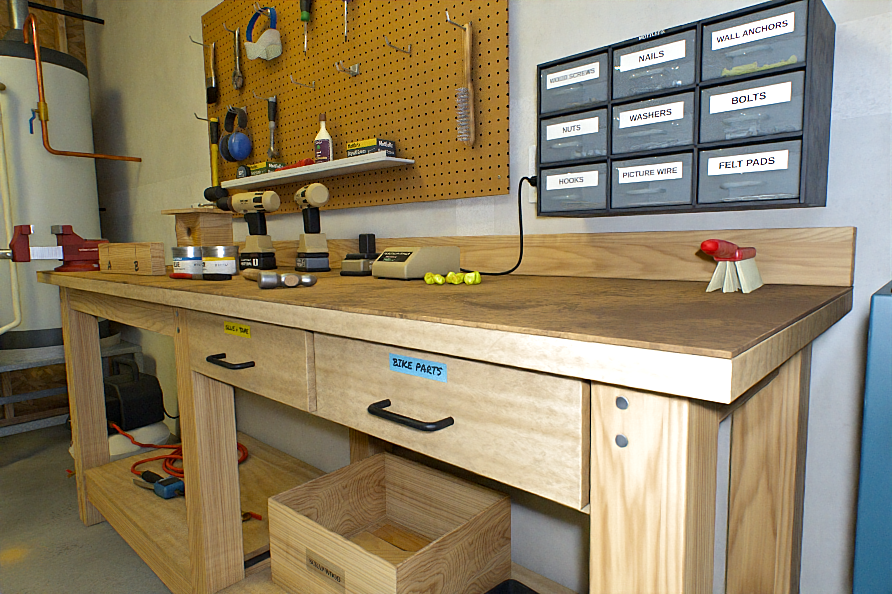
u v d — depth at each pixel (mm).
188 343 1146
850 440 845
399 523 1471
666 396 459
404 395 680
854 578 469
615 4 1037
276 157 1862
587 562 1189
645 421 474
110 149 3112
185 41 2323
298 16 1702
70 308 1833
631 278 1022
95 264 1793
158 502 1639
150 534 1458
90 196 2751
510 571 1238
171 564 1367
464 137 1262
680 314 554
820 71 744
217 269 1345
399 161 1374
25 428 2490
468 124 1245
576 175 939
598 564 518
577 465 518
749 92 749
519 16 1184
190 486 1209
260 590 1214
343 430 1777
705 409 482
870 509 456
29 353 2520
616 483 498
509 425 570
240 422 2285
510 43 1206
